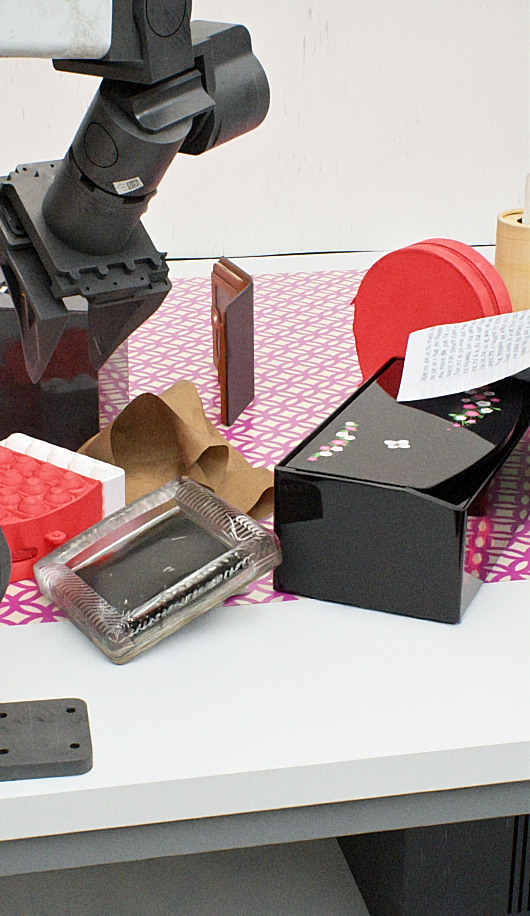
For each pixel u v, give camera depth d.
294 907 1.661
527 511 1.254
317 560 1.110
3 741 0.931
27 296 0.989
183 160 1.937
